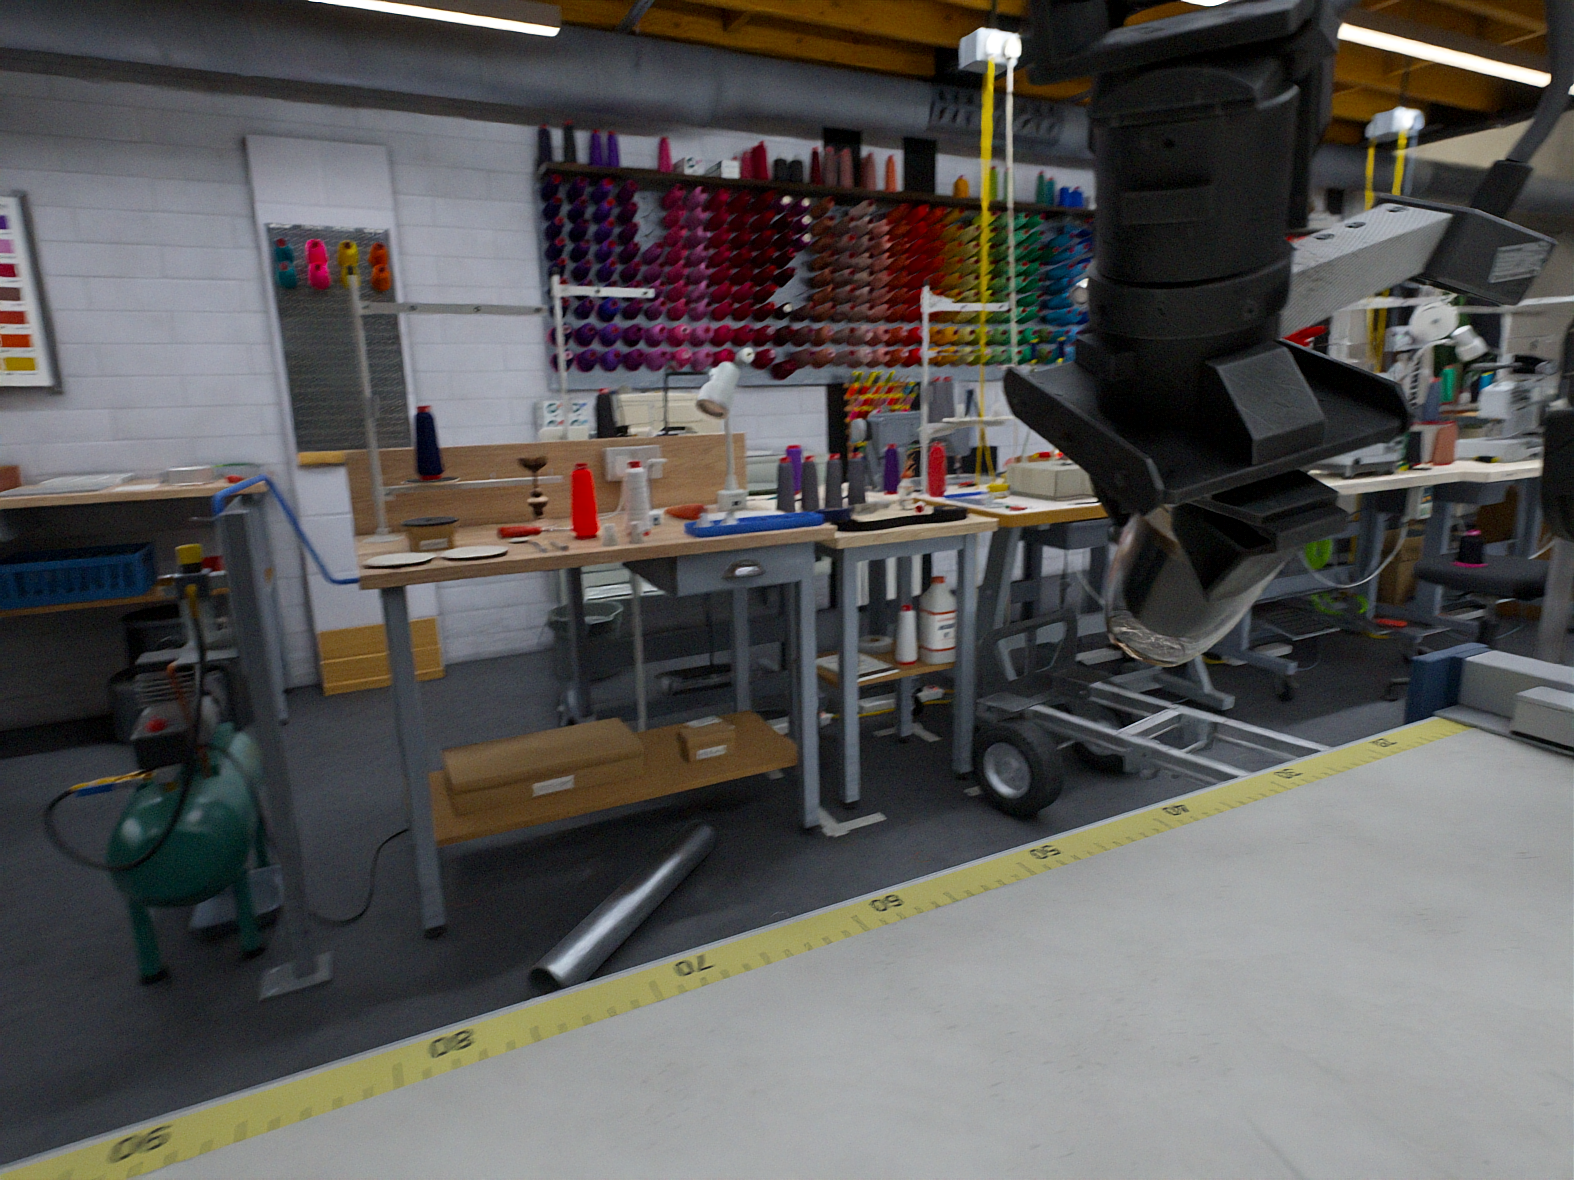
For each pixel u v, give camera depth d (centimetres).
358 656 350.4
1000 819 233.4
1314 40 26.1
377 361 338.7
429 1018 164.0
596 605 371.5
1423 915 41.4
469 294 354.9
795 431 430.2
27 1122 142.4
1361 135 544.1
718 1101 31.6
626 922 182.0
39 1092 148.5
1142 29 27.8
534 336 368.7
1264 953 39.0
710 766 222.2
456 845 226.4
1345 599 451.4
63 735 307.0
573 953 168.6
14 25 257.5
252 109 313.0
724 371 212.9
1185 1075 32.3
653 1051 34.0
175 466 292.2
